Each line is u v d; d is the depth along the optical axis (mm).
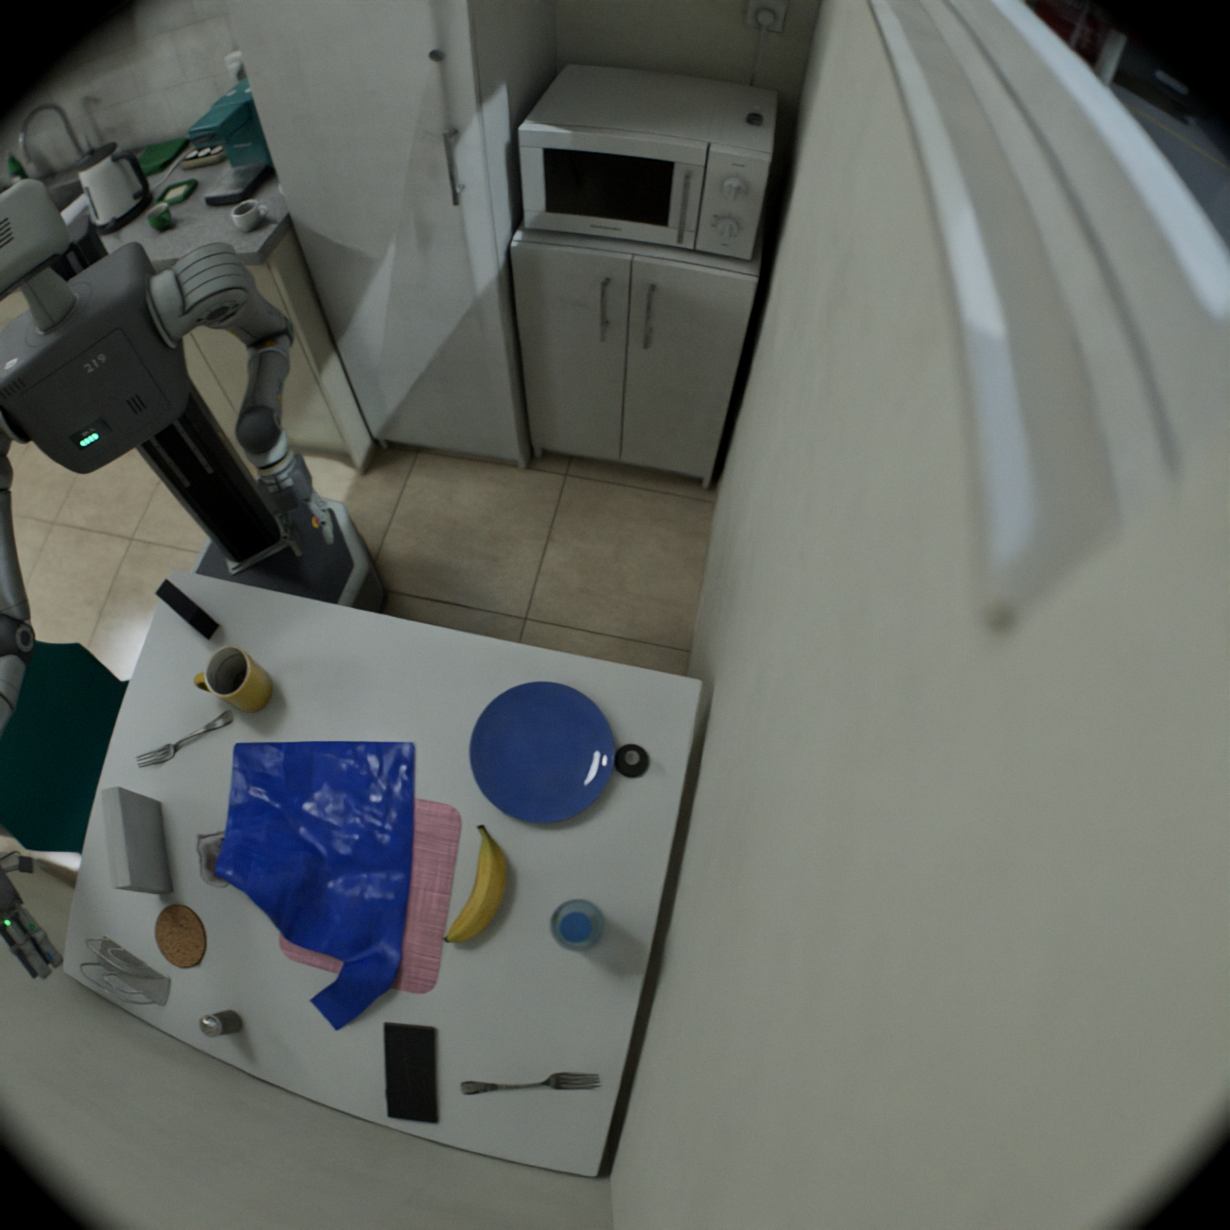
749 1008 392
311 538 1655
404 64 865
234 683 1021
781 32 1040
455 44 826
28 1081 437
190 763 978
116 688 1232
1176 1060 75
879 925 240
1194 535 108
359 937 886
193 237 1206
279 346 1095
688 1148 422
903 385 343
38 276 616
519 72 1060
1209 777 93
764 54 1133
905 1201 140
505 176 1196
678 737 1020
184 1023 822
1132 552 132
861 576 377
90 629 1823
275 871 876
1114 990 101
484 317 1456
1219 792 89
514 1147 792
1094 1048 100
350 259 1326
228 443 1347
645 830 970
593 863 951
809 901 338
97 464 900
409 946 897
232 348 1532
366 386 1752
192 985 848
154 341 807
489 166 1098
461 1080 828
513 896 931
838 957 272
